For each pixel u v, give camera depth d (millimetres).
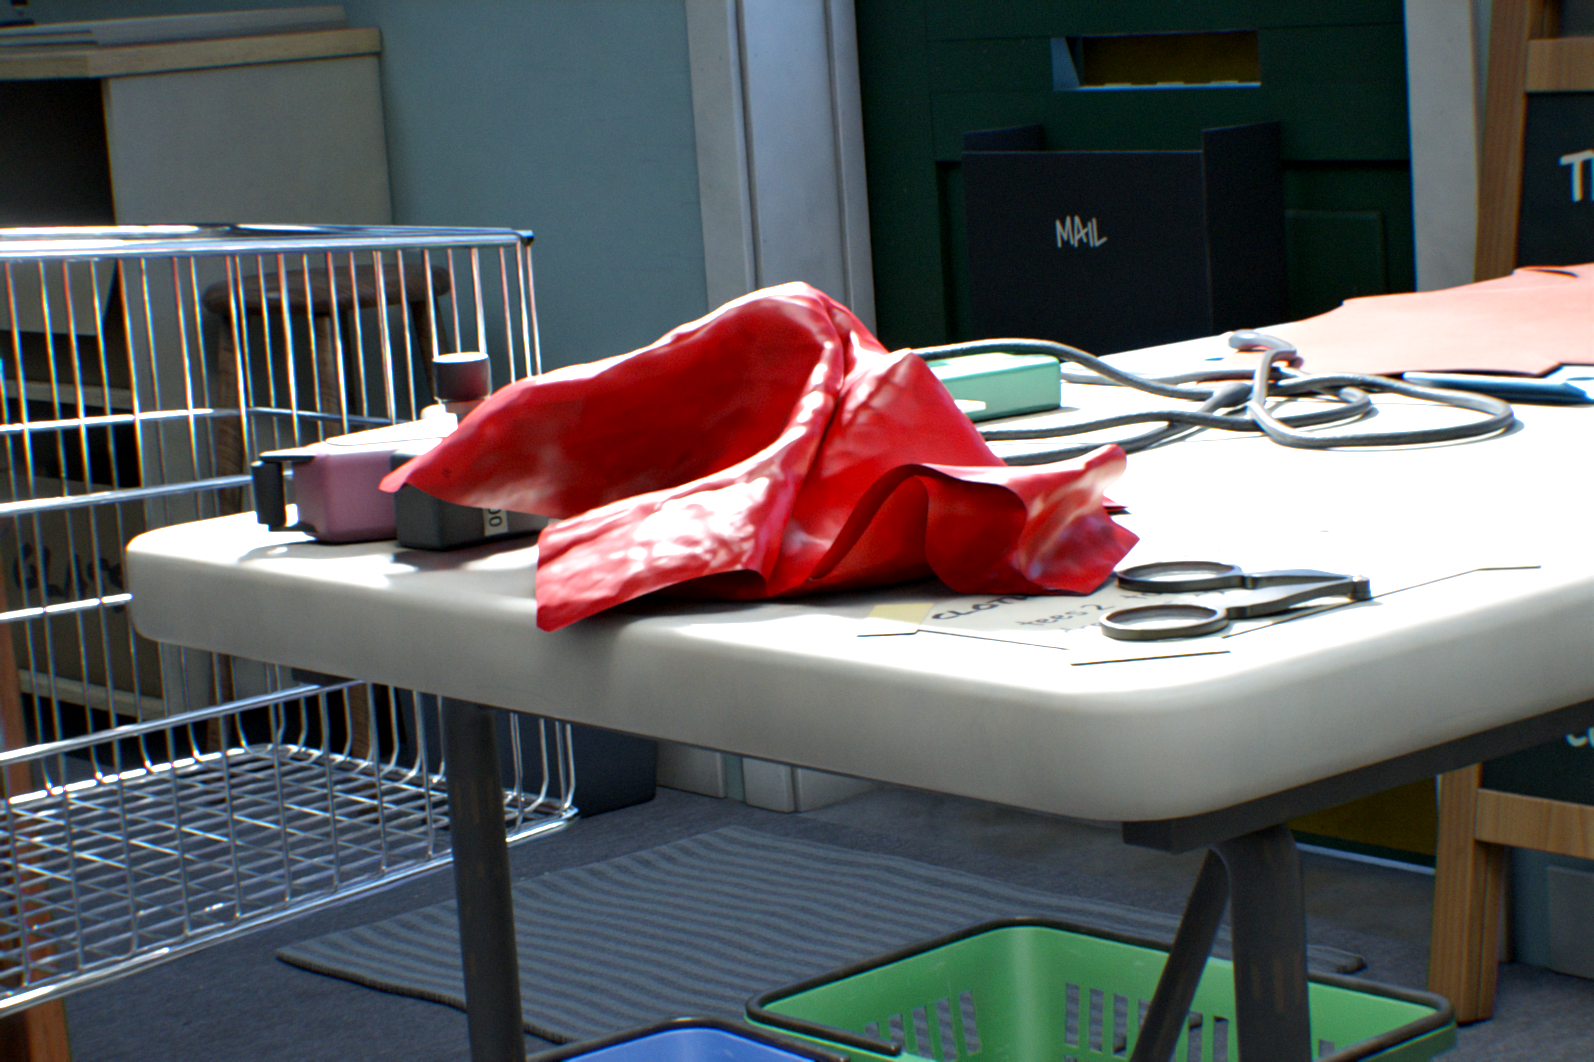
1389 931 3451
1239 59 3664
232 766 4456
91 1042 3397
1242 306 3566
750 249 3988
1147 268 3591
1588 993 3216
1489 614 1166
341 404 1848
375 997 3479
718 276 4026
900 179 4017
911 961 2649
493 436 1359
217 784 2143
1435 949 3154
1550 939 3278
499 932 1572
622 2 4098
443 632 1335
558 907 3733
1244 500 1408
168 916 3838
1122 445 1548
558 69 4209
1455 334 1821
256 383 4408
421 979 3493
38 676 4663
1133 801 1083
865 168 4059
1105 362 1714
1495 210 3102
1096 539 1256
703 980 3433
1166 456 1538
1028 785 1105
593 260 4219
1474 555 1251
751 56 3951
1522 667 1176
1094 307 3656
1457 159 3209
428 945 3628
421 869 1904
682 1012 3337
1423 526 1321
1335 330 1875
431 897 3839
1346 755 1124
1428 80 3219
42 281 2119
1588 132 3035
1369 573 1232
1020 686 1105
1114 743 1081
